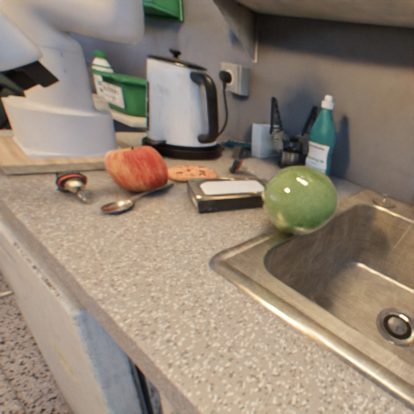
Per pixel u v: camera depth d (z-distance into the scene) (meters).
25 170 0.372
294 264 0.408
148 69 0.532
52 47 0.378
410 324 0.495
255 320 0.234
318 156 0.658
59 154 0.416
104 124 0.454
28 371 0.856
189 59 0.937
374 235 0.612
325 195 0.346
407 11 0.476
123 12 0.386
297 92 0.750
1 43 0.241
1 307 1.027
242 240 0.346
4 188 0.332
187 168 0.508
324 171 0.670
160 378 0.186
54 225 0.289
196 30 0.878
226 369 0.189
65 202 0.334
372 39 0.605
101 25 0.388
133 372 0.374
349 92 0.671
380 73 0.619
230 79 0.792
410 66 0.582
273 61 0.760
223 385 0.179
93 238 0.284
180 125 0.569
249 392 0.178
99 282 0.233
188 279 0.261
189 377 0.178
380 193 0.704
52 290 0.294
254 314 0.240
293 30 0.699
